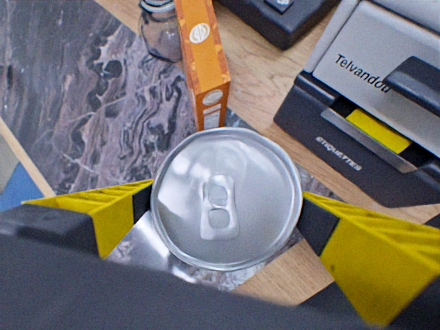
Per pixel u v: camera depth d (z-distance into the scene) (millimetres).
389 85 128
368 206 240
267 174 73
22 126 456
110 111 372
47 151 426
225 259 81
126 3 370
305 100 204
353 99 170
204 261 84
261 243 76
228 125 297
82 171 391
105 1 387
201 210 82
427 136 148
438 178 160
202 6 189
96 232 55
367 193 231
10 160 1539
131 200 76
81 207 65
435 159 157
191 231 85
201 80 188
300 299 261
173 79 330
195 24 191
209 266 80
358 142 192
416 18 112
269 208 74
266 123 282
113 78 372
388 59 133
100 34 386
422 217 224
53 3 433
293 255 266
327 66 167
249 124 290
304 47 268
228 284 291
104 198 71
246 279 282
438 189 167
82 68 399
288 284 266
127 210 74
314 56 169
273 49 282
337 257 53
